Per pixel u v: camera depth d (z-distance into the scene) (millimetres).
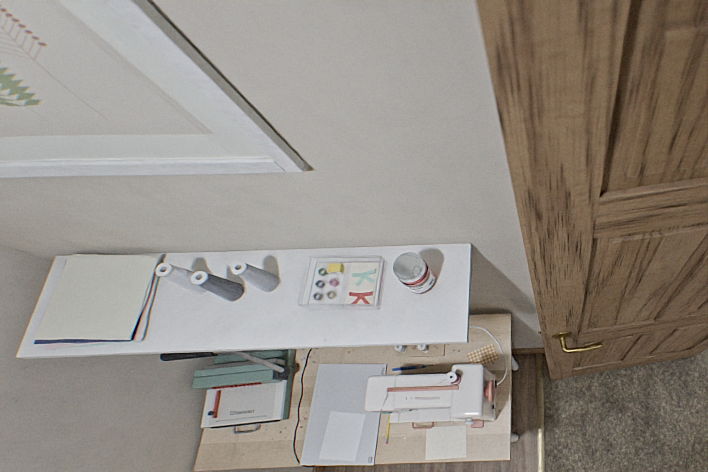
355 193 729
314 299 891
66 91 496
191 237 863
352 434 1295
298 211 779
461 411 1077
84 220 789
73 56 452
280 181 688
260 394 1293
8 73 468
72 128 552
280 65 477
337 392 1335
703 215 611
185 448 1262
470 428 1309
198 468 1273
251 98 522
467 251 925
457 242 929
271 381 1271
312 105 535
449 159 650
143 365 1144
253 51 460
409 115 557
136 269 890
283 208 768
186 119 540
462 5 417
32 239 853
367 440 1289
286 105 534
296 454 1283
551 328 1094
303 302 889
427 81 505
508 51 299
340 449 1281
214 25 432
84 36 431
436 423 1313
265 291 885
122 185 688
